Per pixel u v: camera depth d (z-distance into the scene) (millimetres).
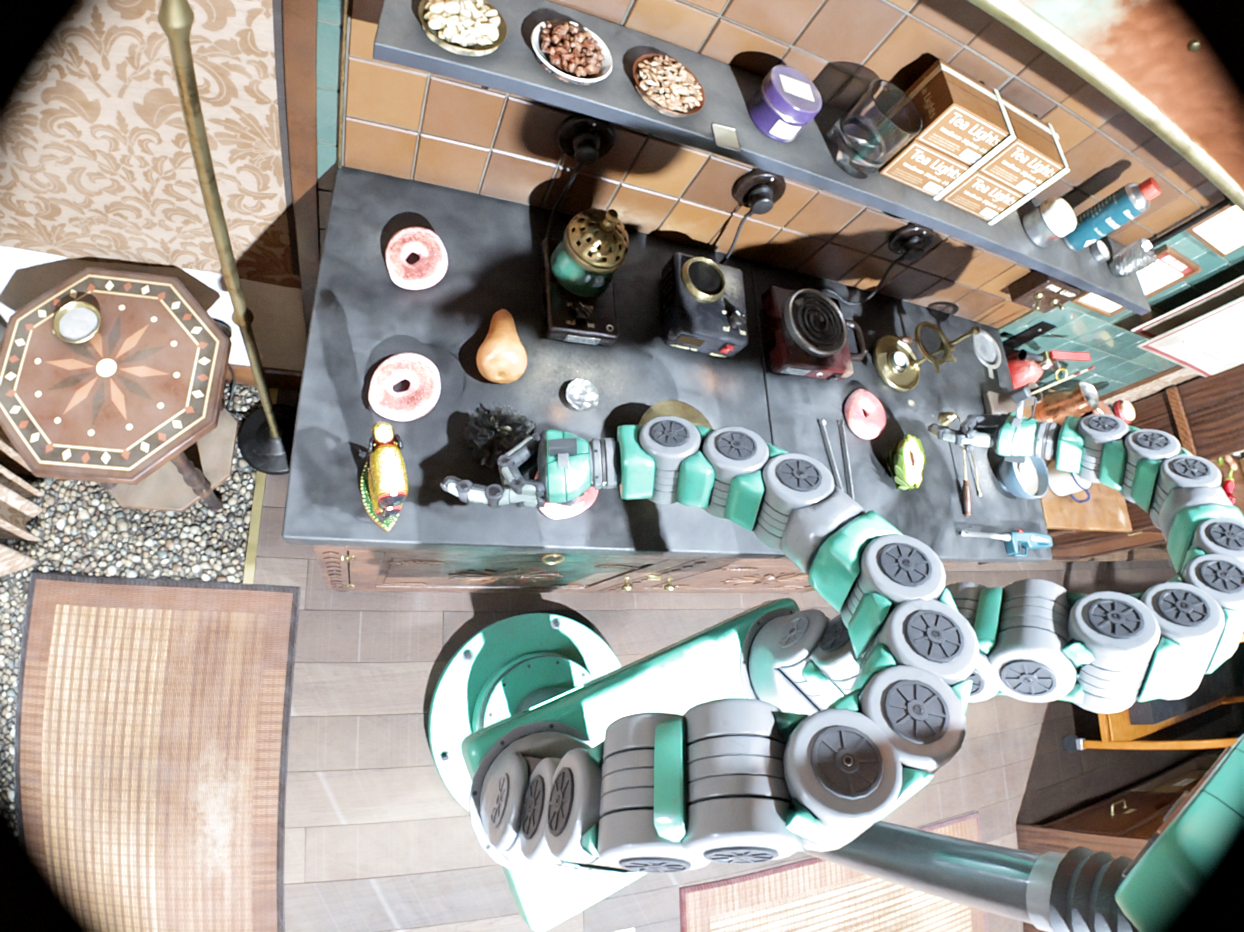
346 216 858
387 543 757
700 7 674
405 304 855
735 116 715
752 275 1144
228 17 648
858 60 740
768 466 668
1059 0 188
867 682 529
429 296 873
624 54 673
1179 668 557
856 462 1105
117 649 1280
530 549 837
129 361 983
